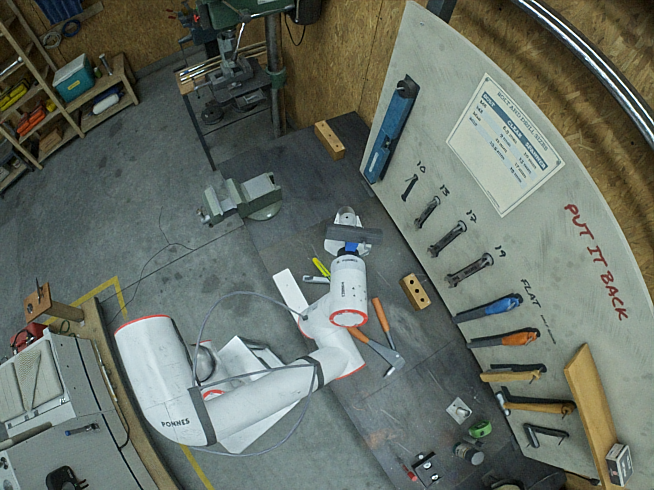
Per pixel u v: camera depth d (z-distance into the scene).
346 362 0.641
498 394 0.780
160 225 1.943
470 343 0.865
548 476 0.764
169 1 1.856
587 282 0.404
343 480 1.493
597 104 0.372
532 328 0.596
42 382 0.940
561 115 0.470
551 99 0.473
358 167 1.172
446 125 0.591
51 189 1.962
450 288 0.865
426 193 0.793
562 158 0.367
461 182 0.641
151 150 2.150
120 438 1.208
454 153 0.615
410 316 0.995
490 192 0.567
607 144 0.393
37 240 1.789
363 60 1.029
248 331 1.770
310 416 1.629
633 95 0.257
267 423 0.914
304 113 1.887
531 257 0.529
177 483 1.265
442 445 0.847
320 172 1.150
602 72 0.255
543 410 0.582
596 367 0.417
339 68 1.214
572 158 0.348
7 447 0.519
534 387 0.647
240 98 1.161
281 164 1.150
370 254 1.057
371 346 0.931
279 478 1.468
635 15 0.200
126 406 1.362
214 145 2.195
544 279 0.513
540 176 0.427
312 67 1.437
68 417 0.945
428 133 0.660
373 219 1.102
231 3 0.779
